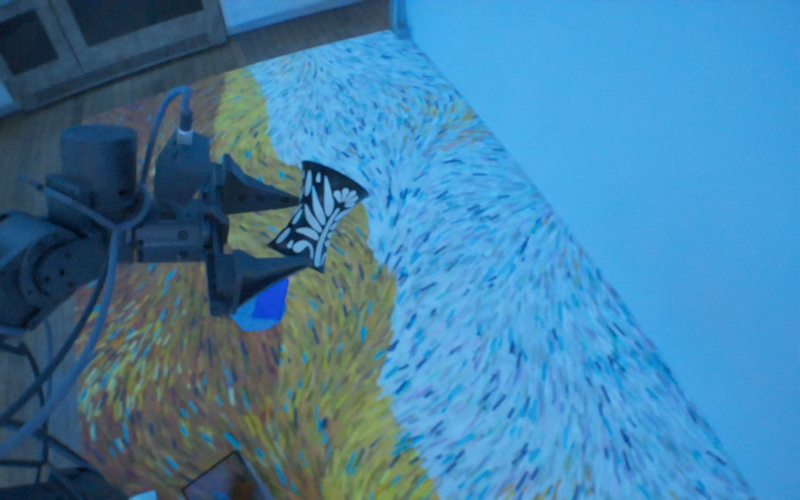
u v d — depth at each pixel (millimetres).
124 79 2467
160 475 571
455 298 722
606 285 726
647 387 626
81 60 2233
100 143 335
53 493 388
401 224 807
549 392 631
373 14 2739
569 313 700
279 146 931
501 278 740
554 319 695
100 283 314
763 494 509
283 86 1051
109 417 616
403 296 726
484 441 596
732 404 536
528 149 832
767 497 503
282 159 908
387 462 584
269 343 685
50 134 2218
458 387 640
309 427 612
